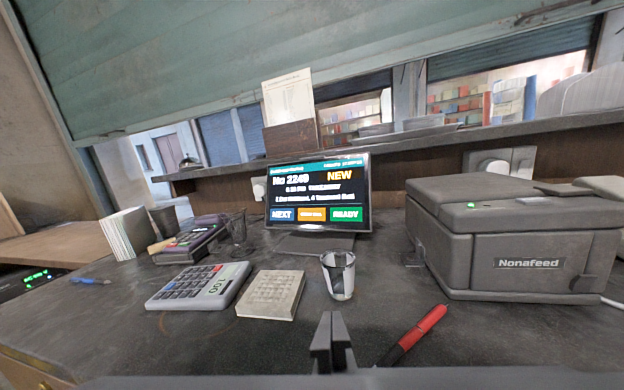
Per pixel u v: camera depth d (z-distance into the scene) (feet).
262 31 2.211
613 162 1.367
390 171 1.806
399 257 1.106
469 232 0.670
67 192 4.254
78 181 4.428
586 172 1.423
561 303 0.673
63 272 3.568
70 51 3.134
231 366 0.661
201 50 2.485
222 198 2.478
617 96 1.115
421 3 1.765
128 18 2.668
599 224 0.580
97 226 3.028
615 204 0.567
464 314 0.716
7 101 3.602
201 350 0.735
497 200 0.718
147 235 1.880
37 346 0.874
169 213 2.015
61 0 2.958
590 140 1.367
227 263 1.218
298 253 1.290
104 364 0.739
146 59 2.750
